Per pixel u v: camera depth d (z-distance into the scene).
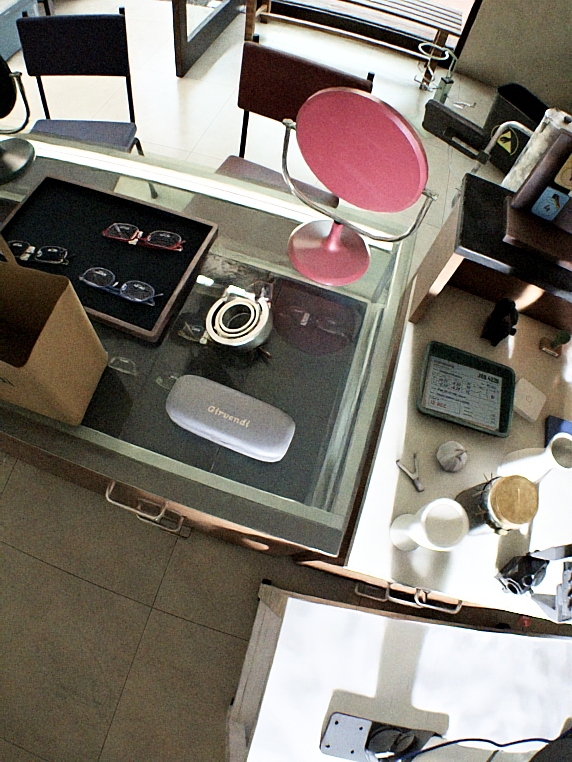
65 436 0.589
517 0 1.993
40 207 0.709
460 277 0.876
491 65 2.434
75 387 0.541
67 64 1.251
